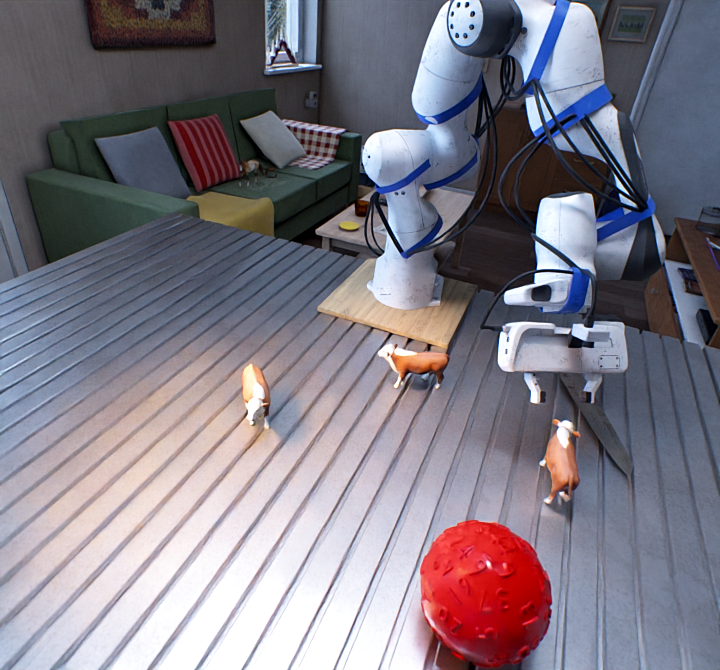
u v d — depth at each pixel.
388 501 0.722
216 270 1.297
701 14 3.271
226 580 0.605
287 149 3.210
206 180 2.667
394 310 1.164
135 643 0.539
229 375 0.949
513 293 0.747
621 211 0.815
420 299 1.171
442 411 0.898
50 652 0.527
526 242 3.594
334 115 4.555
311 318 1.133
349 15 4.112
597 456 0.830
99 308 1.100
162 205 2.003
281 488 0.742
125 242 1.400
